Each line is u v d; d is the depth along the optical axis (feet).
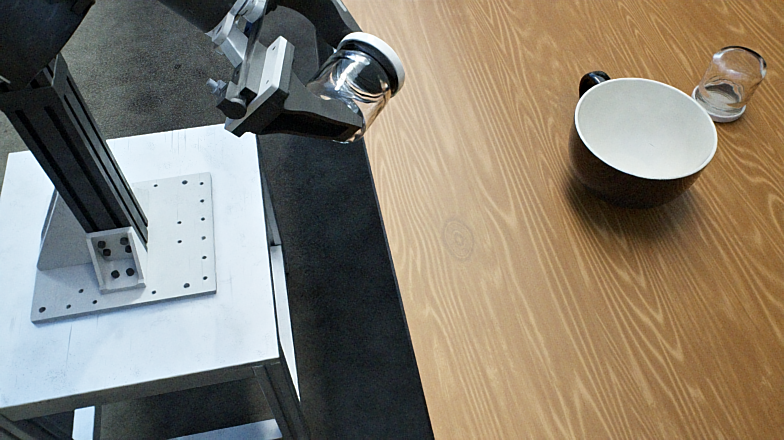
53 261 2.944
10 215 3.206
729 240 1.867
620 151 2.029
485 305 1.741
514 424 1.553
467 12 2.480
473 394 1.596
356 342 4.490
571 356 1.656
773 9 2.497
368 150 2.065
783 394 1.599
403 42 2.376
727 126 2.132
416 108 2.176
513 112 2.167
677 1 2.525
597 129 2.010
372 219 5.106
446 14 2.473
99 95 5.913
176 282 2.948
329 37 1.479
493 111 2.169
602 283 1.782
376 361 4.408
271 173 5.378
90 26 6.487
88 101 5.863
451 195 1.960
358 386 4.304
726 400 1.589
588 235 1.876
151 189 3.264
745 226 1.896
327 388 4.295
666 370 1.634
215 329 2.848
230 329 2.848
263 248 3.097
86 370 2.734
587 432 1.542
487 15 2.470
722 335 1.691
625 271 1.805
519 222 1.902
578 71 2.287
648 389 1.605
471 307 1.737
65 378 2.713
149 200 3.223
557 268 1.810
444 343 1.676
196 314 2.890
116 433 4.115
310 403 4.235
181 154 3.445
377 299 4.688
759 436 1.538
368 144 2.080
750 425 1.553
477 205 1.938
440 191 1.969
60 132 2.365
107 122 5.711
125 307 2.894
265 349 2.793
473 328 1.701
